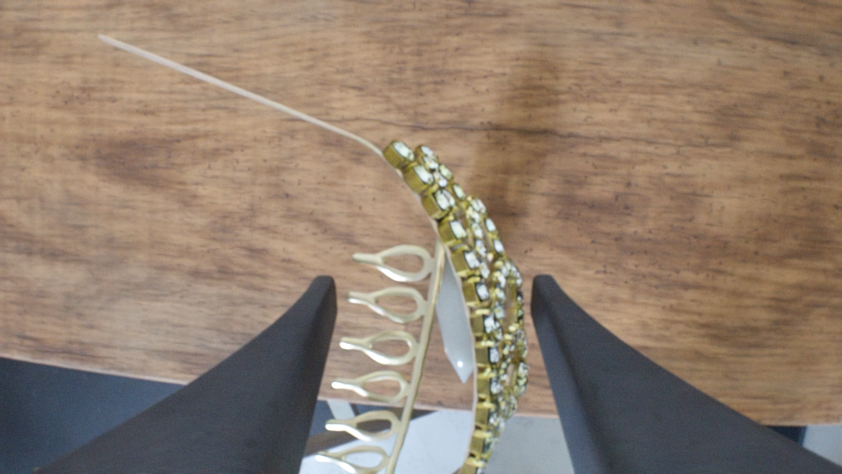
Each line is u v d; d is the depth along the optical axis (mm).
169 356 318
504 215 303
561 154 298
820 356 308
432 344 312
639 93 292
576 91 293
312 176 303
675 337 308
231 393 69
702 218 300
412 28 292
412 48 293
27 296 316
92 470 55
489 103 295
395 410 515
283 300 312
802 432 936
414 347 83
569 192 300
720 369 310
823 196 296
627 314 308
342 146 300
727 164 296
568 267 305
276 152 302
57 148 304
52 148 305
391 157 82
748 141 294
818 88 289
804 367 309
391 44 293
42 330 319
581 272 305
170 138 302
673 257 303
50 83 300
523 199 301
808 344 307
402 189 302
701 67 290
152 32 295
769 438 59
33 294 316
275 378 73
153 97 299
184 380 319
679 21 287
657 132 295
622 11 287
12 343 321
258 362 76
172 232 309
